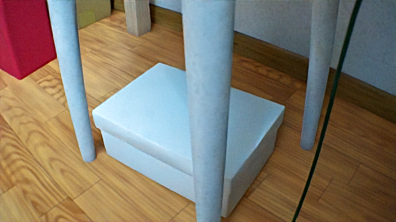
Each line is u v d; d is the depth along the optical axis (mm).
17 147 509
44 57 709
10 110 588
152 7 844
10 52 626
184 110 448
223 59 220
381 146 507
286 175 467
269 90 629
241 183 410
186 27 211
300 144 511
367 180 453
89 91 632
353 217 404
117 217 413
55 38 358
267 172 473
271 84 645
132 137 422
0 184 444
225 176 360
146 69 690
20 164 479
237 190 406
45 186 448
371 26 509
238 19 700
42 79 671
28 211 411
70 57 374
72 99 412
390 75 526
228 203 394
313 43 396
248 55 714
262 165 473
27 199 427
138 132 415
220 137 259
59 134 535
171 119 434
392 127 543
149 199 437
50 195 435
